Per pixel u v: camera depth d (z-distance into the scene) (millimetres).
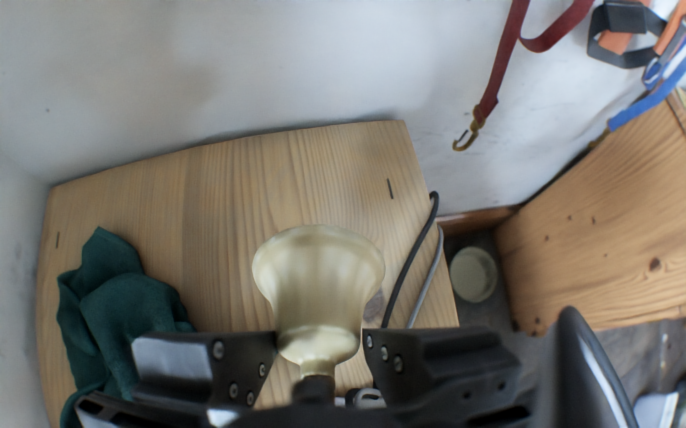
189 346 79
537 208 703
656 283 297
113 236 273
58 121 244
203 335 92
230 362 96
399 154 344
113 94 246
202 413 72
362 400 243
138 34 192
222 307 283
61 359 247
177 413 72
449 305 284
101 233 264
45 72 176
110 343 204
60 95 212
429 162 511
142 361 79
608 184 429
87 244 263
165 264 297
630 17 101
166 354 79
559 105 362
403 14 227
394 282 293
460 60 286
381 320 280
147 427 69
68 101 225
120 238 280
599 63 257
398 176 334
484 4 209
